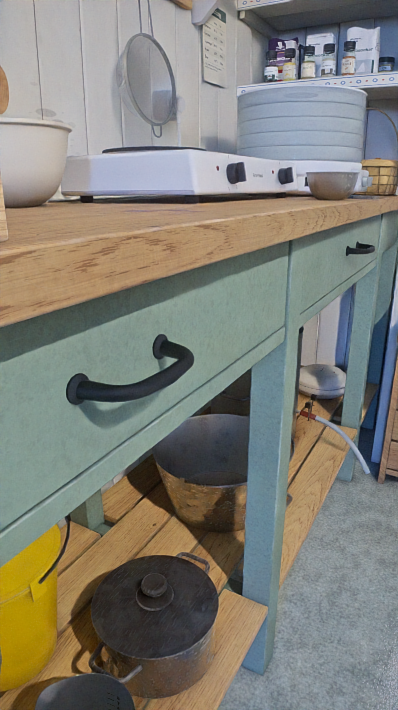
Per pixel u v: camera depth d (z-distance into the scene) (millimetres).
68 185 765
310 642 979
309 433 1440
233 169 722
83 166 738
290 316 660
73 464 311
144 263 287
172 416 418
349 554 1223
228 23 1375
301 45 1566
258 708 846
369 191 1368
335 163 1086
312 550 1240
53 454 292
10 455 262
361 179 1132
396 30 1474
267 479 755
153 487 1196
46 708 563
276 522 781
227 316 485
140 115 986
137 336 352
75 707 598
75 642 769
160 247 299
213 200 833
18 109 803
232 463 1236
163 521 1064
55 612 731
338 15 1476
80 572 918
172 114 1078
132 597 725
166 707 666
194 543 996
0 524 263
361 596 1091
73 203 766
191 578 768
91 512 1043
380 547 1244
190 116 1282
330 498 1450
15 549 276
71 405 300
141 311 351
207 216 392
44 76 838
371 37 1364
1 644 635
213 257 365
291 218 509
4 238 225
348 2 1363
